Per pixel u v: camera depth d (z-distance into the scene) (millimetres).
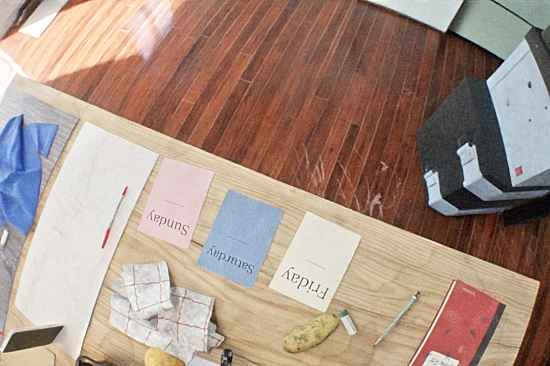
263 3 1656
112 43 1567
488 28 1444
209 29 1590
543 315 1174
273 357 485
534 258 1270
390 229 557
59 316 476
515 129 823
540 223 1325
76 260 515
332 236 549
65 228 531
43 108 609
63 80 1494
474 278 530
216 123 1424
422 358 469
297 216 559
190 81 1488
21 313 468
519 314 504
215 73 1503
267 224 552
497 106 914
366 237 552
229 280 523
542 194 948
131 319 487
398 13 1662
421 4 1517
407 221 1319
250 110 1447
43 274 499
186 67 1512
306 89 1487
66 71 1513
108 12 1651
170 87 1476
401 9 1622
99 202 551
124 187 561
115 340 476
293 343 465
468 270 535
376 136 1428
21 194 527
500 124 906
